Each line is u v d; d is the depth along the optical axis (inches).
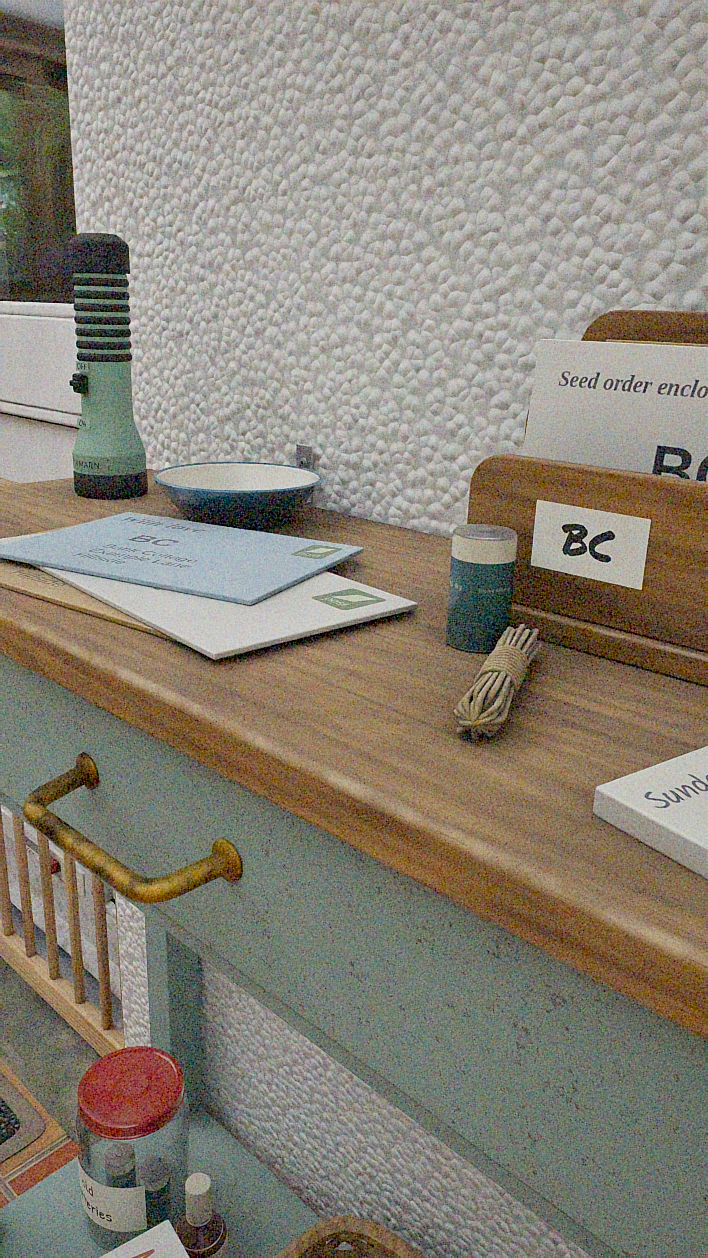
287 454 26.45
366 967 12.39
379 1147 30.46
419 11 20.48
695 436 14.77
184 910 15.40
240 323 26.64
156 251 28.57
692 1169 9.44
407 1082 12.31
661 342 16.54
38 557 18.39
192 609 15.95
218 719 12.41
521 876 9.27
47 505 24.69
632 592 14.51
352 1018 12.85
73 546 19.29
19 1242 31.73
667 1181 9.69
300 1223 32.69
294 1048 32.69
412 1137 29.14
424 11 20.39
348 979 12.72
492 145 19.95
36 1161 44.66
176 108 26.58
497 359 20.99
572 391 16.06
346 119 22.49
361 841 10.82
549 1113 10.65
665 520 13.89
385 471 24.02
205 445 28.93
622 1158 10.04
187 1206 28.53
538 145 19.22
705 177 17.10
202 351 28.07
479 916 10.75
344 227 23.24
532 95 19.08
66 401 44.34
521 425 20.93
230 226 26.07
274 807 13.05
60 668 15.09
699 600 13.82
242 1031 34.88
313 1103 32.60
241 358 26.93
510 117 19.52
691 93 16.96
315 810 11.29
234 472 25.19
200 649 14.27
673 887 9.01
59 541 19.65
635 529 14.22
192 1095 37.03
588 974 8.95
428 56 20.56
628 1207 10.13
